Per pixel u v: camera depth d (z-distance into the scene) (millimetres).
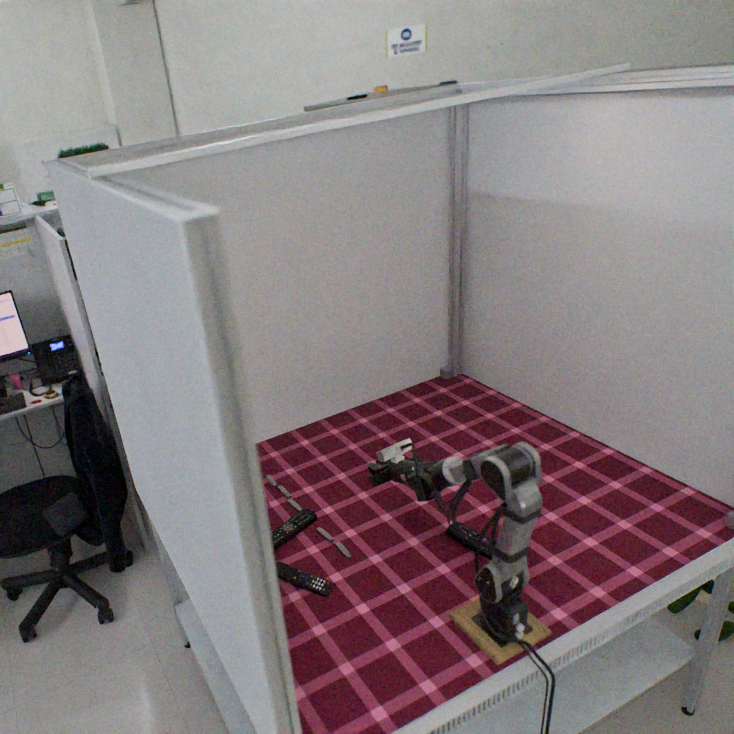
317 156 1830
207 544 1063
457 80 3867
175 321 776
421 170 1997
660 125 1427
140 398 1269
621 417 1767
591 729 1830
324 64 4057
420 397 2252
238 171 1748
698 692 1774
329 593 1484
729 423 1490
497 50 3728
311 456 2015
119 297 1122
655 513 1566
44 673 2298
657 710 1852
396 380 2291
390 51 3904
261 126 1687
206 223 646
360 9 3847
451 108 1950
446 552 1550
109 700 2155
